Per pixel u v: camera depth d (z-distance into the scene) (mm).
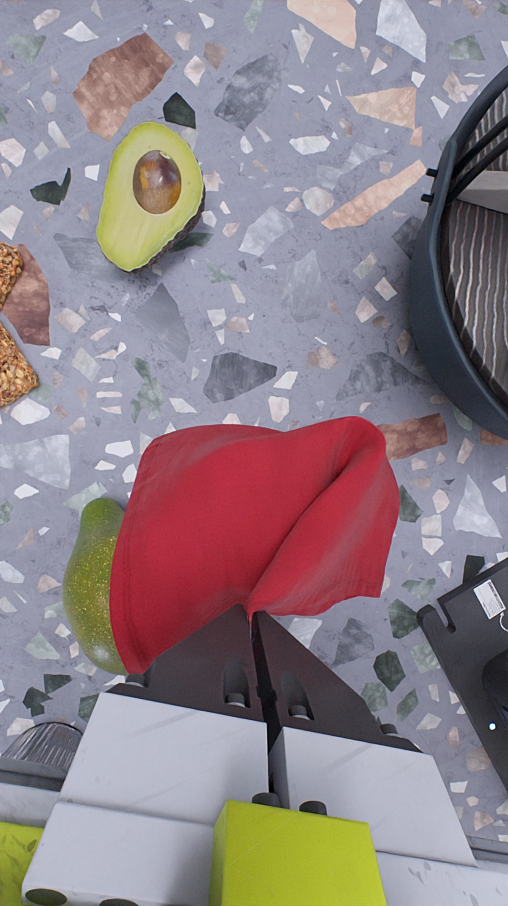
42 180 275
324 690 108
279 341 289
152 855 61
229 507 192
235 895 52
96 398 278
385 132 297
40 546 274
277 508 194
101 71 279
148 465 238
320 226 292
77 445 277
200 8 285
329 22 293
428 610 290
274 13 290
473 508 301
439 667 299
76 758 70
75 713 276
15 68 274
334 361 293
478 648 290
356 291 294
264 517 193
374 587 267
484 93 199
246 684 102
